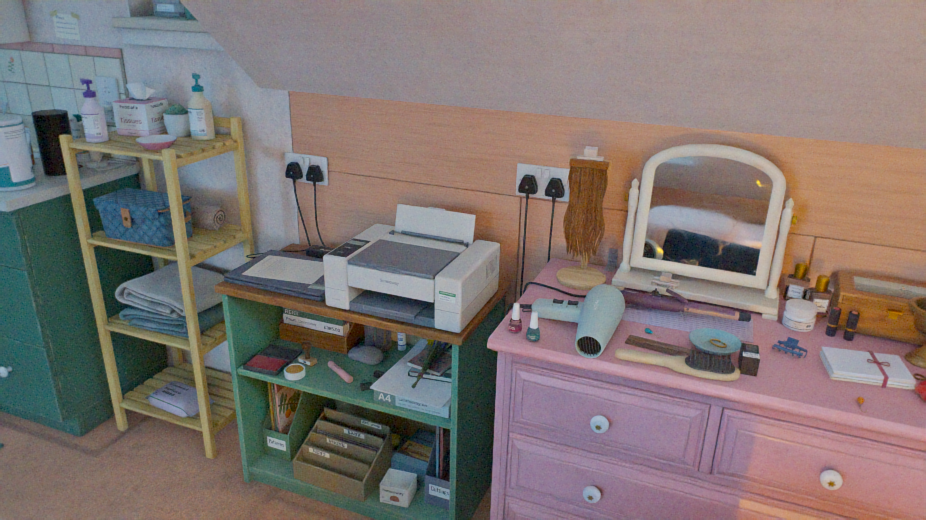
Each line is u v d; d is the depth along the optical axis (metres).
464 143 1.942
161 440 2.392
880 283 1.583
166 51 2.214
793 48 1.352
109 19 2.255
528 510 1.628
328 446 2.146
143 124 2.133
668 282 1.726
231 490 2.170
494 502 1.671
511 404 1.545
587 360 1.428
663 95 1.610
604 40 1.482
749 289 1.697
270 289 1.907
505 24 1.521
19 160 2.073
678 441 1.411
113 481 2.195
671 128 1.722
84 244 2.171
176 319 2.219
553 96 1.738
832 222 1.659
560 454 1.538
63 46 2.352
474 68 1.715
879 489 1.290
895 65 1.322
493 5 1.472
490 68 1.696
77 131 2.372
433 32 1.620
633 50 1.487
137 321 2.259
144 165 2.352
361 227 2.170
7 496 2.123
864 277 1.614
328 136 2.100
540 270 1.991
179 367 2.621
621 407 1.433
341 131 2.077
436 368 1.950
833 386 1.350
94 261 2.203
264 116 2.160
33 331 2.193
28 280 2.115
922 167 1.551
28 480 2.191
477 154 1.939
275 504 2.117
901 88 1.376
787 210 1.576
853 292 1.534
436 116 1.946
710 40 1.394
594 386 1.452
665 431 1.414
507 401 1.555
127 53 2.276
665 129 1.728
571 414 1.484
